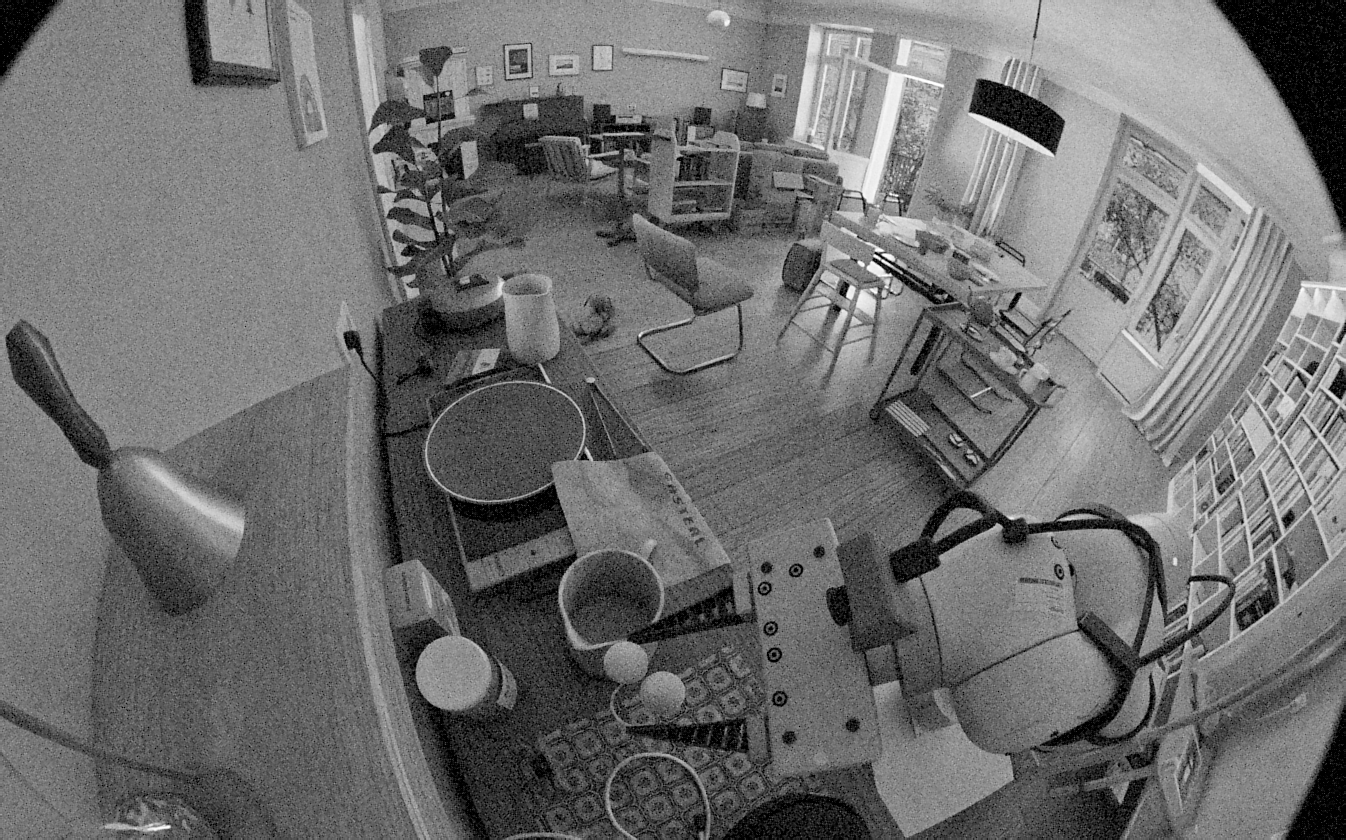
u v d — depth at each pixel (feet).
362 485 0.455
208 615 0.293
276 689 0.266
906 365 8.013
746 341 8.027
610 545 1.864
